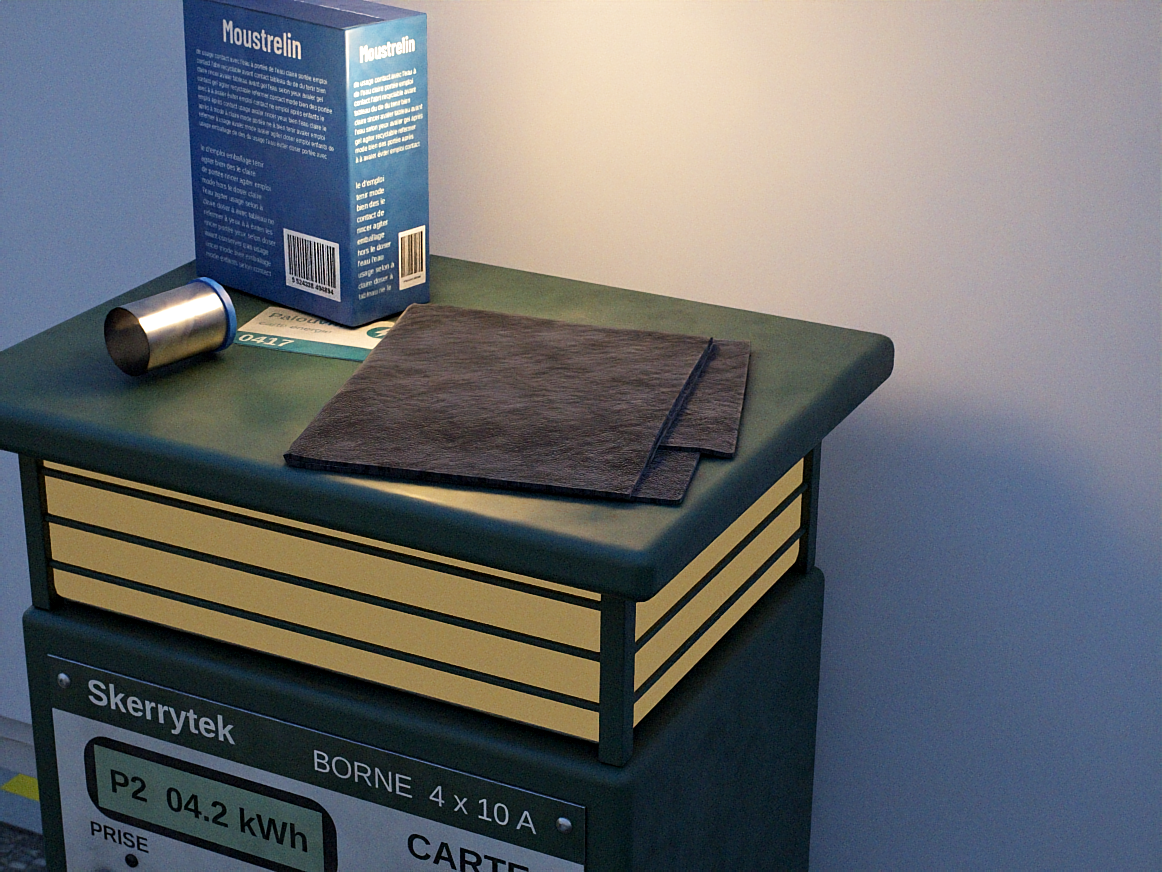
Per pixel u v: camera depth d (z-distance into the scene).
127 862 1.164
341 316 1.150
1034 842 1.285
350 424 1.019
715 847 1.120
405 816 1.067
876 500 1.254
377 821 1.076
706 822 1.101
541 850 1.036
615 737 1.003
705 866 1.112
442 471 0.981
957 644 1.263
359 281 1.142
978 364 1.198
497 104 1.273
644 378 1.067
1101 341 1.164
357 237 1.133
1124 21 1.102
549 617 1.003
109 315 1.083
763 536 1.128
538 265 1.298
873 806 1.325
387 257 1.152
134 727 1.130
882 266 1.203
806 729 1.213
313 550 1.052
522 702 1.026
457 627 1.029
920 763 1.301
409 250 1.163
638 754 1.020
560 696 1.013
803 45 1.180
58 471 1.108
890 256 1.199
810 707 1.212
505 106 1.271
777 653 1.148
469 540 0.957
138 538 1.098
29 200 1.449
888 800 1.319
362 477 0.987
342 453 0.998
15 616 1.587
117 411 1.052
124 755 1.139
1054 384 1.183
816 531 1.185
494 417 1.023
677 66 1.215
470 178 1.297
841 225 1.205
